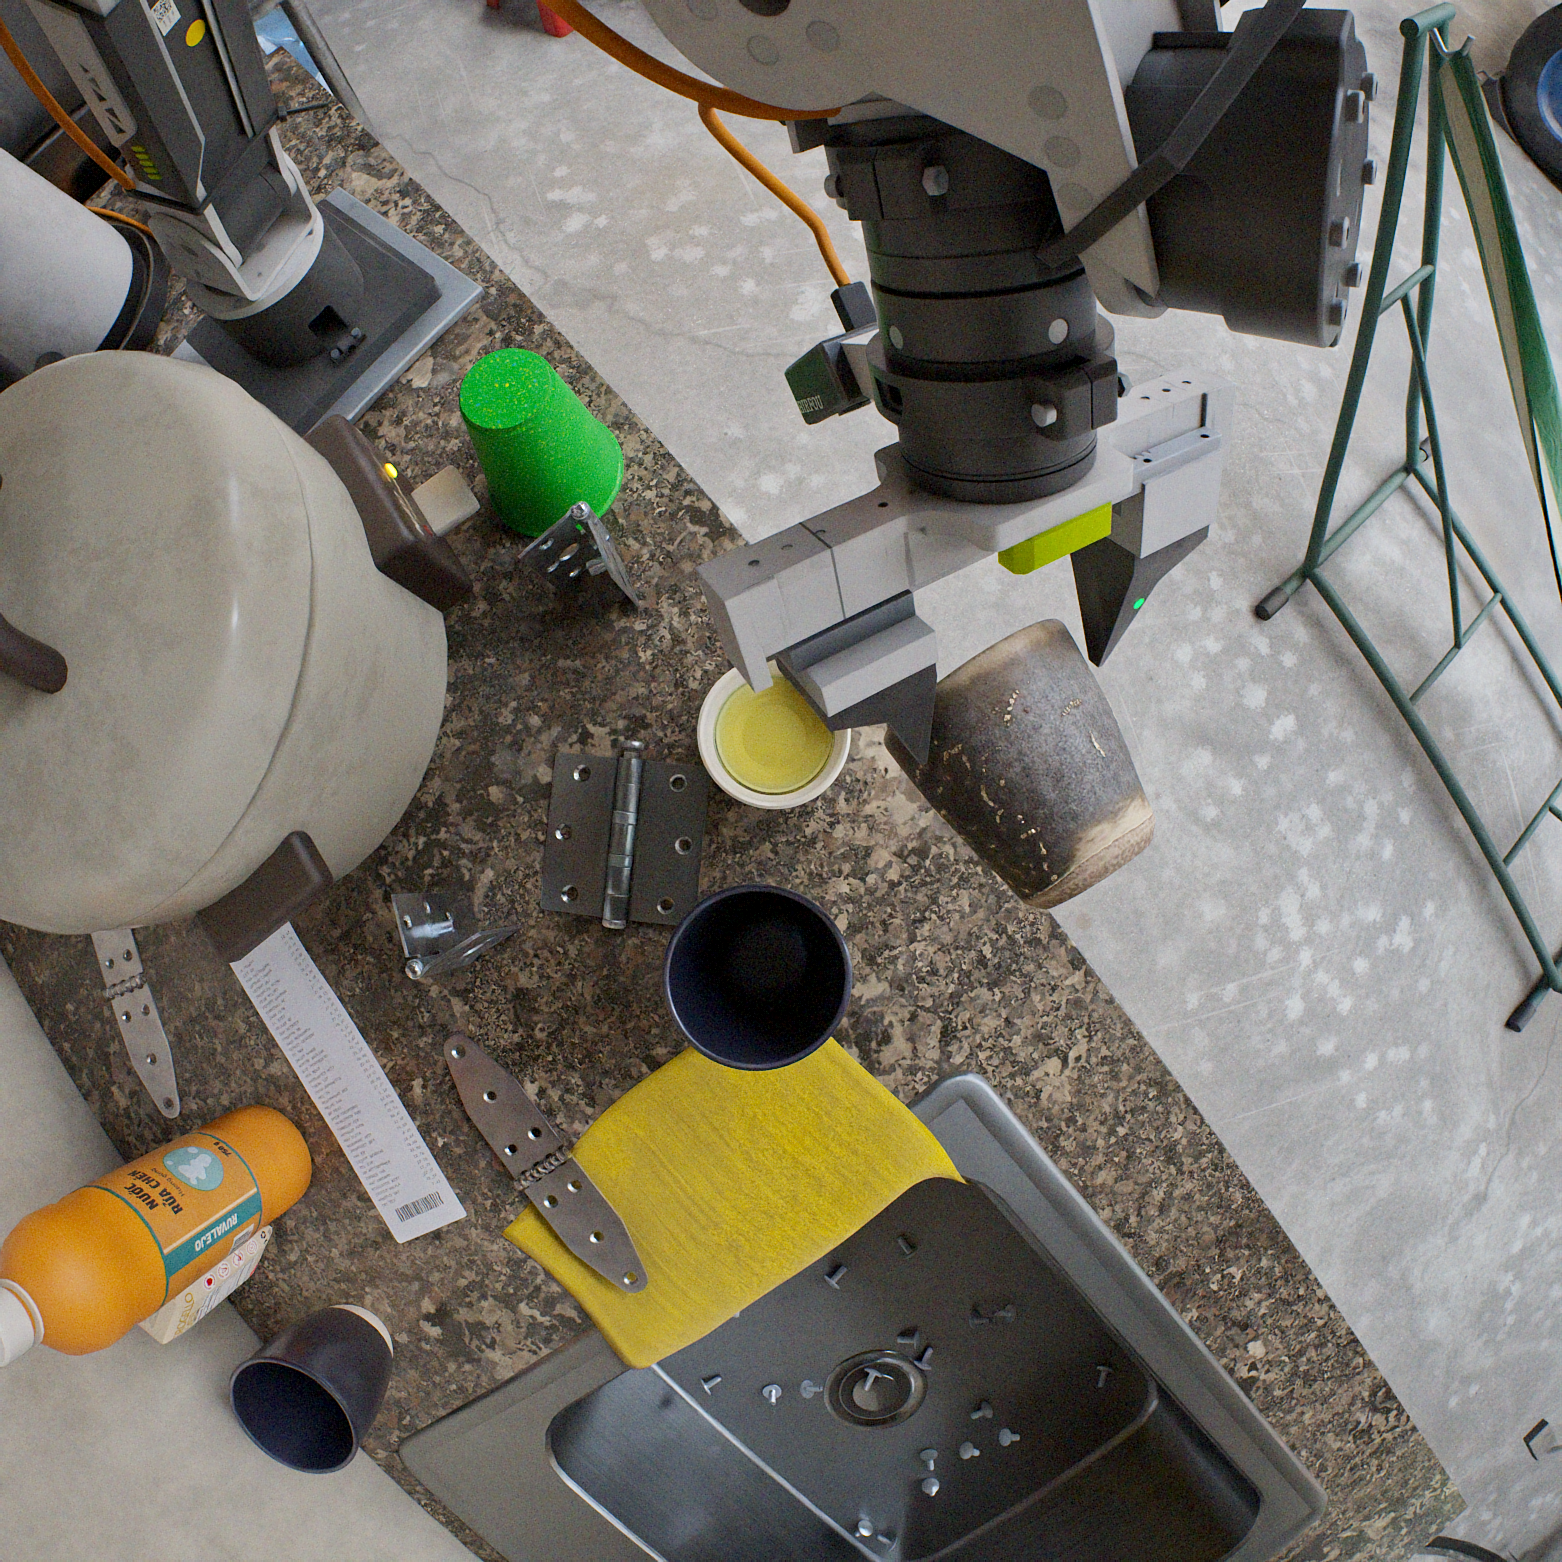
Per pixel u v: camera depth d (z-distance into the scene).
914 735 0.265
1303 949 1.279
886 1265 0.605
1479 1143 1.256
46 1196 0.368
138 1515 0.272
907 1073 0.446
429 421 0.465
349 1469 0.411
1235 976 1.277
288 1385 0.389
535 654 0.458
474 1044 0.444
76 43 0.162
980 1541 0.578
